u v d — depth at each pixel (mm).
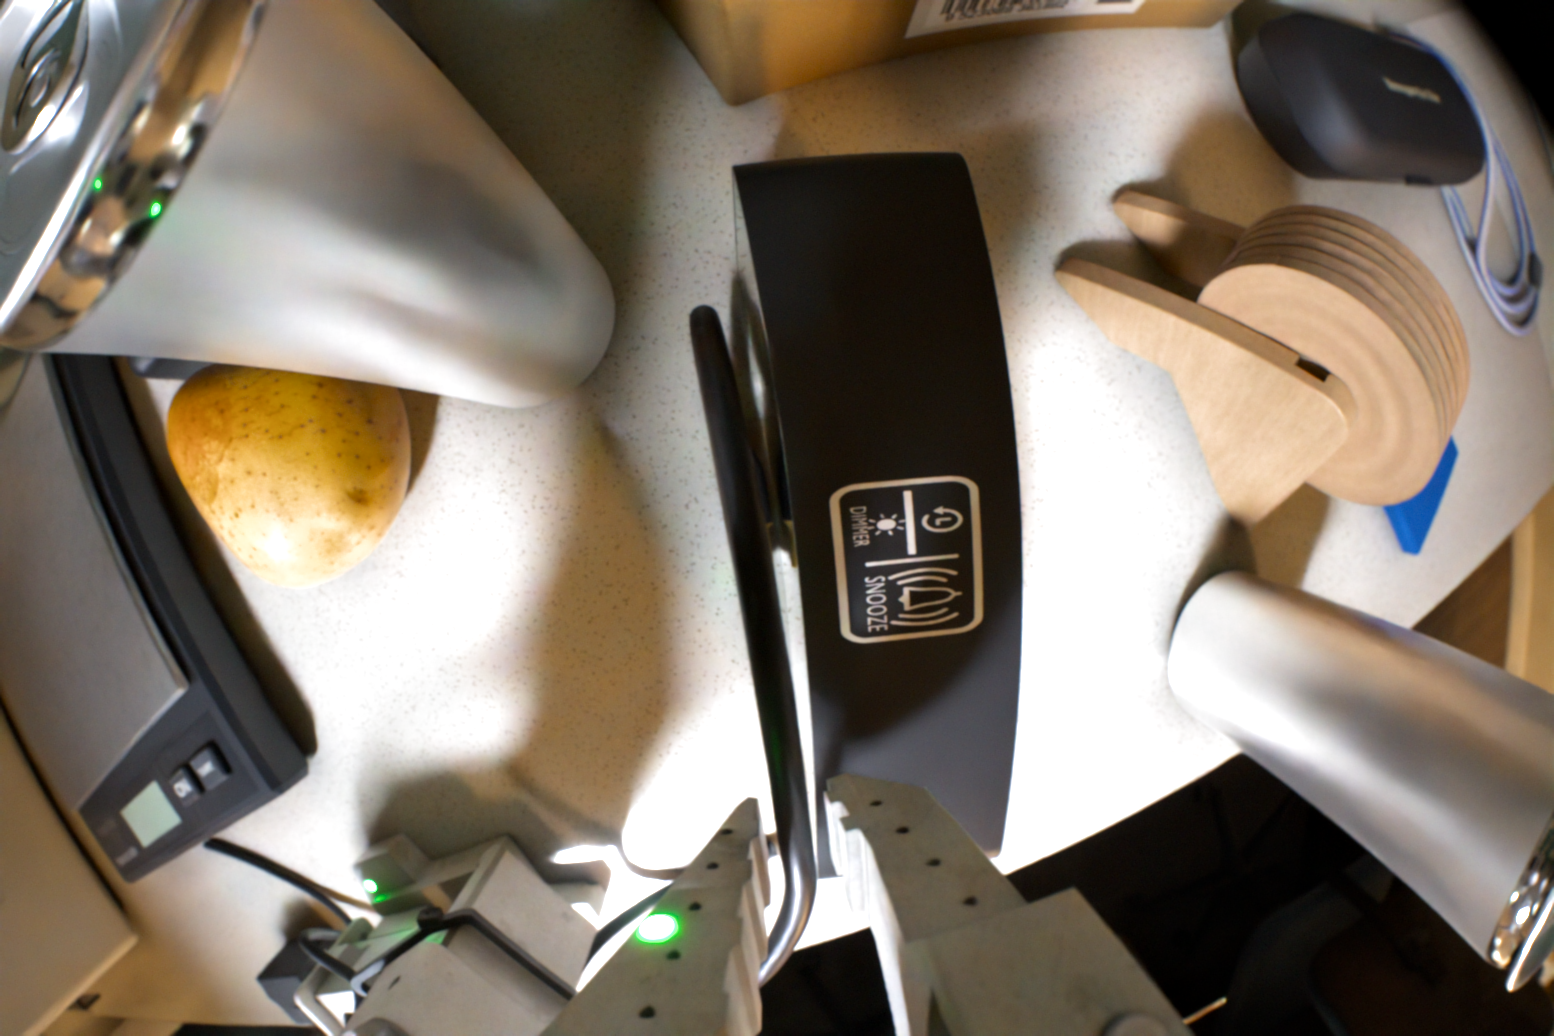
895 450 99
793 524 106
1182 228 100
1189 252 106
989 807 117
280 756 212
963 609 105
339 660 214
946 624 107
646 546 182
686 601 185
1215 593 139
